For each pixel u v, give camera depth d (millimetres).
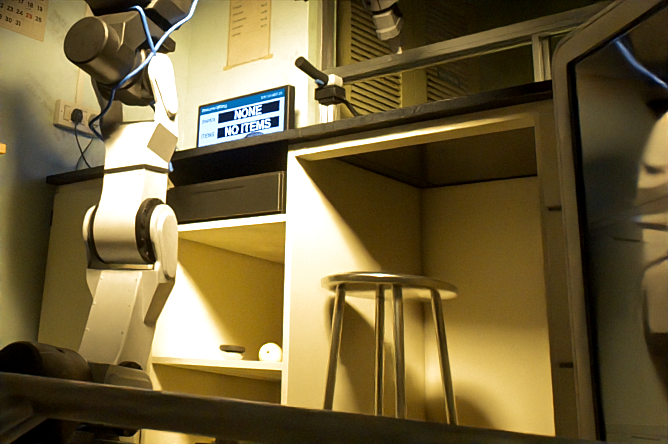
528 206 2396
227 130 3175
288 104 2995
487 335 2381
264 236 2542
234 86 3428
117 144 2147
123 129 2154
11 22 3211
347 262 2397
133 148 2120
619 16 1343
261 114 3071
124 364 1907
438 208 2595
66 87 3290
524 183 2422
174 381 2582
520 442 590
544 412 2218
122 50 2051
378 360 2260
